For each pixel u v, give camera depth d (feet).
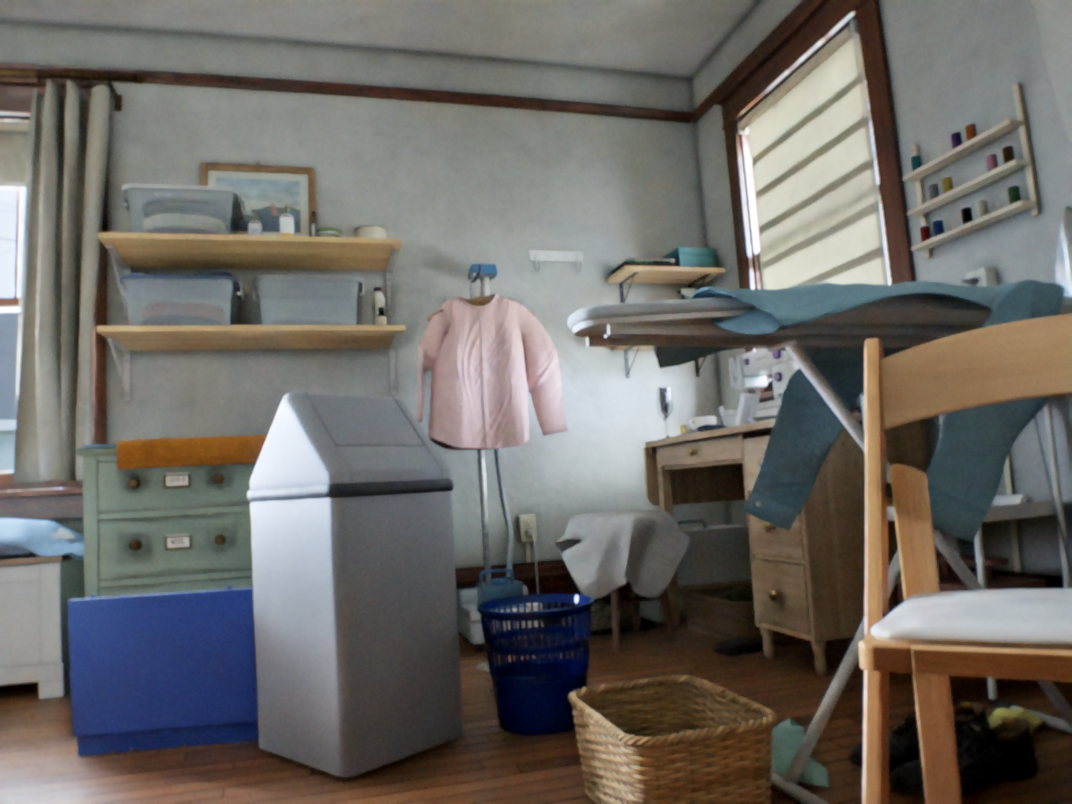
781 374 8.599
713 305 4.295
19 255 9.887
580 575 8.828
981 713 4.929
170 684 6.108
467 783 5.085
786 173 10.290
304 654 5.515
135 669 6.073
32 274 9.389
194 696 6.131
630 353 11.773
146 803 4.969
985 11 7.040
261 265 10.265
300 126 10.803
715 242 12.075
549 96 11.906
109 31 10.237
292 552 5.662
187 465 8.066
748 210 11.146
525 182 11.630
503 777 5.157
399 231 11.018
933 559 3.268
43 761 5.890
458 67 11.552
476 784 5.059
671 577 9.154
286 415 5.782
